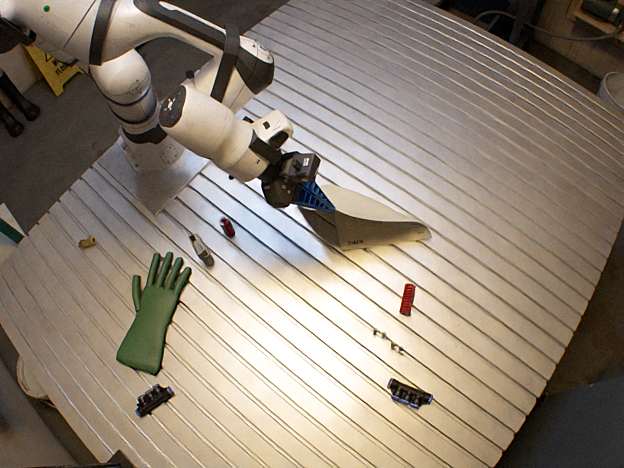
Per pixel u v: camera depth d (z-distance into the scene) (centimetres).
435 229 98.2
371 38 127.1
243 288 96.1
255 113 117.1
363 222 100.3
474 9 231.0
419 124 111.2
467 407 81.0
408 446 79.0
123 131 101.3
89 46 52.5
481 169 104.8
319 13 134.5
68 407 86.9
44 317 96.8
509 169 103.4
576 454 71.6
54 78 244.2
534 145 105.9
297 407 85.5
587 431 73.7
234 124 63.5
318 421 82.8
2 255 180.1
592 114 109.4
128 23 52.7
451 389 84.1
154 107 94.8
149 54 258.1
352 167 107.0
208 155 64.0
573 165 102.5
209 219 104.2
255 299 94.8
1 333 185.0
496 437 77.6
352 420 82.4
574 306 87.0
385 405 83.0
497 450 76.5
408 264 95.2
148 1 53.1
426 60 121.4
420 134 109.8
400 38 126.3
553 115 109.9
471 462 76.1
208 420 84.4
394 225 98.8
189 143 61.7
